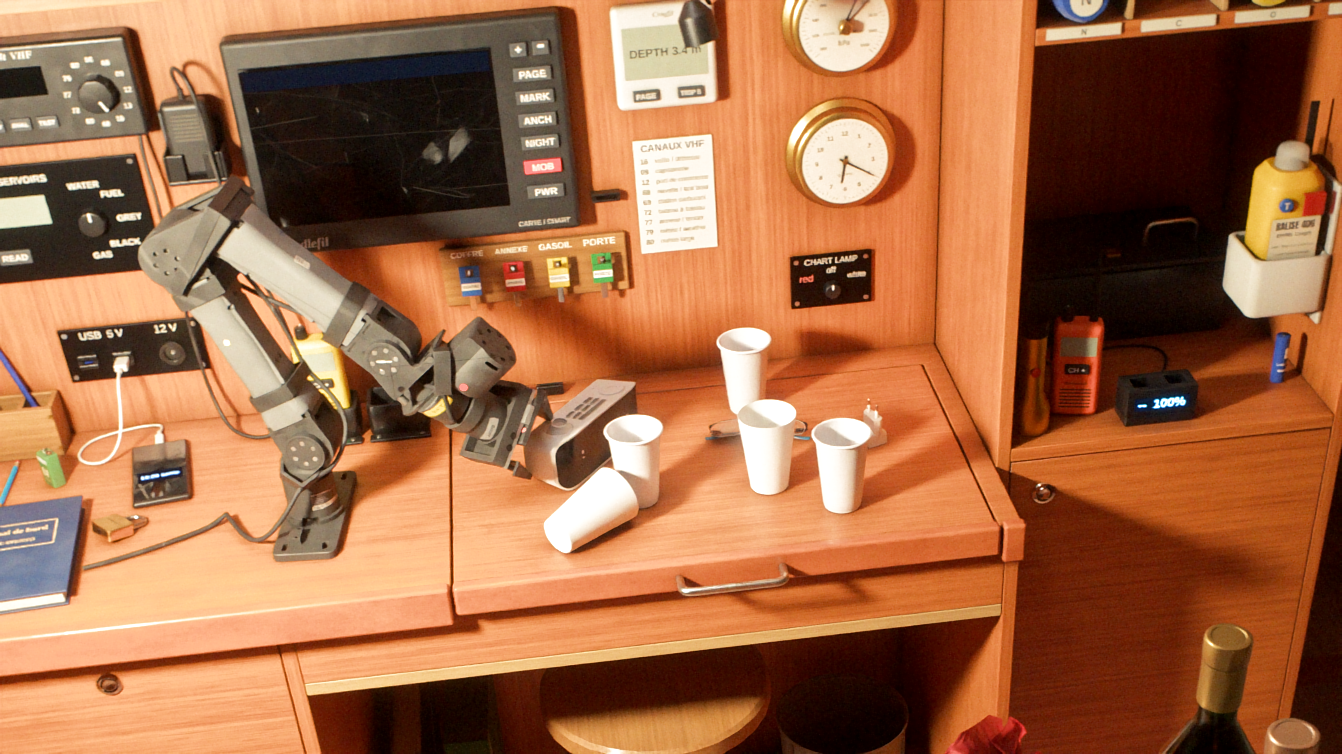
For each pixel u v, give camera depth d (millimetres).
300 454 2053
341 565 2068
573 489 2177
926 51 2189
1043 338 2116
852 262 2342
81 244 2195
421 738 2647
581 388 2383
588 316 2347
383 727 2780
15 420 2267
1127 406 2173
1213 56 2345
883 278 2369
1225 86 2373
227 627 1988
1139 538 2269
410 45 2074
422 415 2295
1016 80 1882
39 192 2149
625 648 2110
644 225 2277
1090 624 2345
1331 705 3024
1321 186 2096
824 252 2335
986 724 1323
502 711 2861
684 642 2115
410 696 2720
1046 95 2349
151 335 2279
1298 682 3078
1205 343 2356
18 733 2072
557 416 2187
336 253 2250
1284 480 2243
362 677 2087
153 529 2151
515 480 2201
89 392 2322
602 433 2194
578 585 2015
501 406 2059
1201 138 2414
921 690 2747
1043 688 2402
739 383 2267
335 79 2085
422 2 2077
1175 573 2311
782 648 2855
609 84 2164
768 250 2323
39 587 2025
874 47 2145
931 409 2291
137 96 2066
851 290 2367
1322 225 2150
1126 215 2432
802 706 2795
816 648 2864
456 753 2559
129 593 2043
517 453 2254
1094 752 2486
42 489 2240
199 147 2106
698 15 1916
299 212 2177
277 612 1985
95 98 2042
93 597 2040
